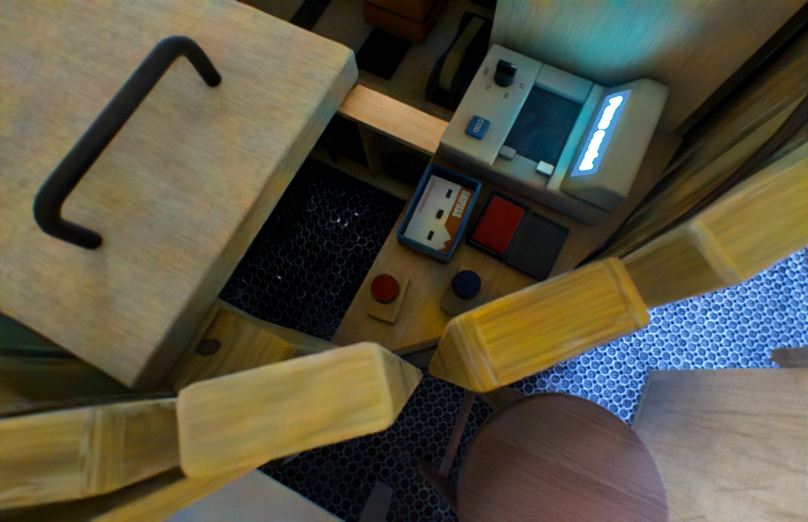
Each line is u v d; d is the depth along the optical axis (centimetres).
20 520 12.6
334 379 10.2
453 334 11.7
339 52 23.0
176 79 22.6
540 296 11.5
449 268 48.3
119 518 15.6
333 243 127.4
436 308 47.1
